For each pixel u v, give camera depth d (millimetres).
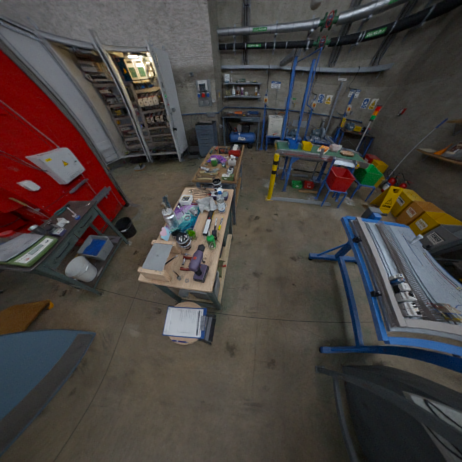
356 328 1295
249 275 1866
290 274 1864
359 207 2644
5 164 1138
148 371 1239
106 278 1824
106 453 945
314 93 3114
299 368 1264
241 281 1821
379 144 3211
